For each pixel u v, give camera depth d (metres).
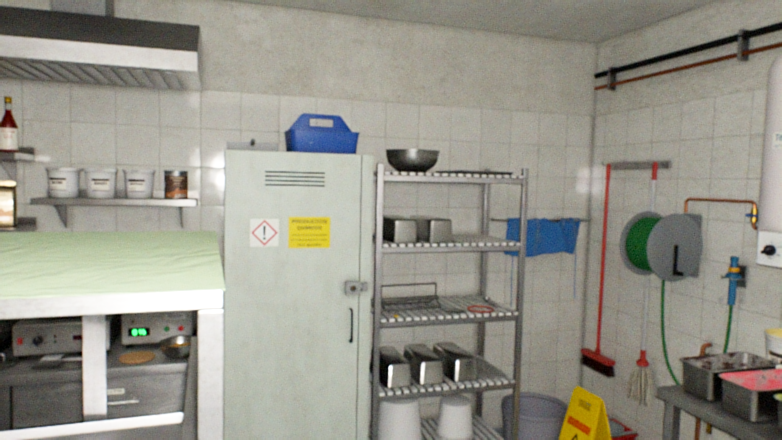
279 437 2.642
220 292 0.557
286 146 2.848
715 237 2.697
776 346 2.141
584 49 3.535
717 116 2.688
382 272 3.236
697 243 2.729
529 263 3.523
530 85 3.439
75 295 0.511
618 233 3.358
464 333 3.422
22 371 2.131
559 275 3.596
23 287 0.539
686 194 2.866
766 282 2.443
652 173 2.996
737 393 1.857
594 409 2.812
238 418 2.578
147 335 2.446
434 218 2.932
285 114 3.003
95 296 0.521
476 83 3.329
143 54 2.267
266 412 2.615
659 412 3.039
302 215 2.599
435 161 2.925
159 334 2.460
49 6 2.642
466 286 3.402
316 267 2.636
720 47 2.678
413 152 2.837
